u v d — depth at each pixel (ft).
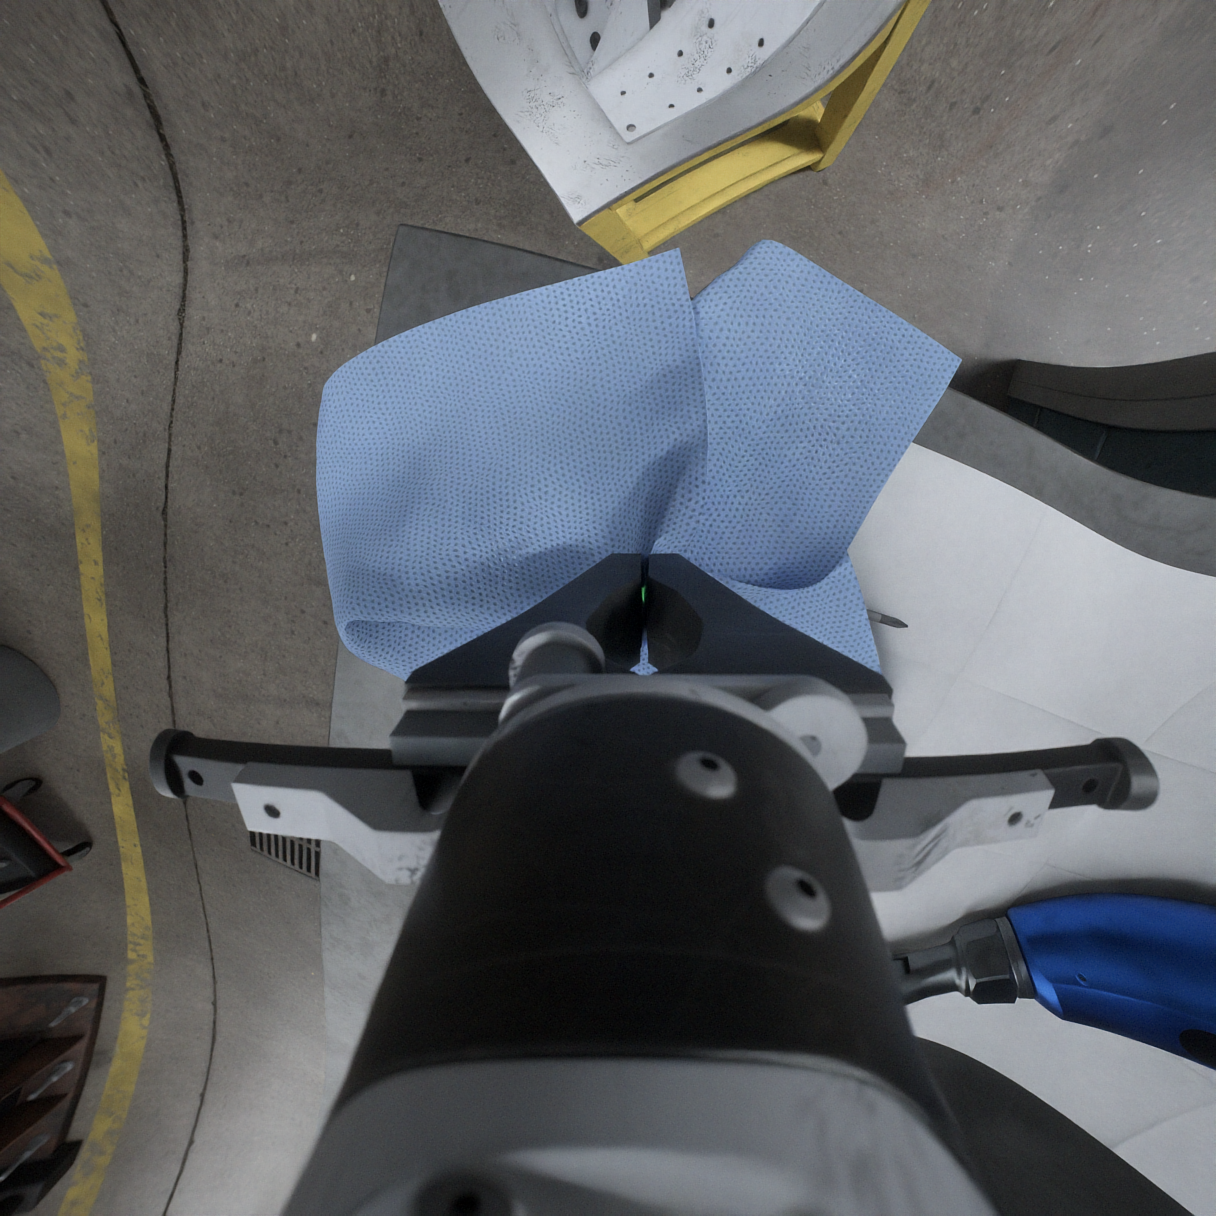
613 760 0.212
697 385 0.641
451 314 0.717
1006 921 0.873
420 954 0.167
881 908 0.953
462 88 2.969
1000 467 0.688
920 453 0.698
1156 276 2.843
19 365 3.997
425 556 0.667
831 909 0.173
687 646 0.485
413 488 0.723
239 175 3.298
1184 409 1.868
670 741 0.222
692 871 0.167
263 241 3.431
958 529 0.722
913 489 0.714
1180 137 2.711
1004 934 0.851
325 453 0.791
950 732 0.821
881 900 0.947
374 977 1.231
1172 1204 1.076
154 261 3.568
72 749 5.506
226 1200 8.267
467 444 0.732
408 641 0.736
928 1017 1.051
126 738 5.283
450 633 0.747
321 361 3.683
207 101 3.202
